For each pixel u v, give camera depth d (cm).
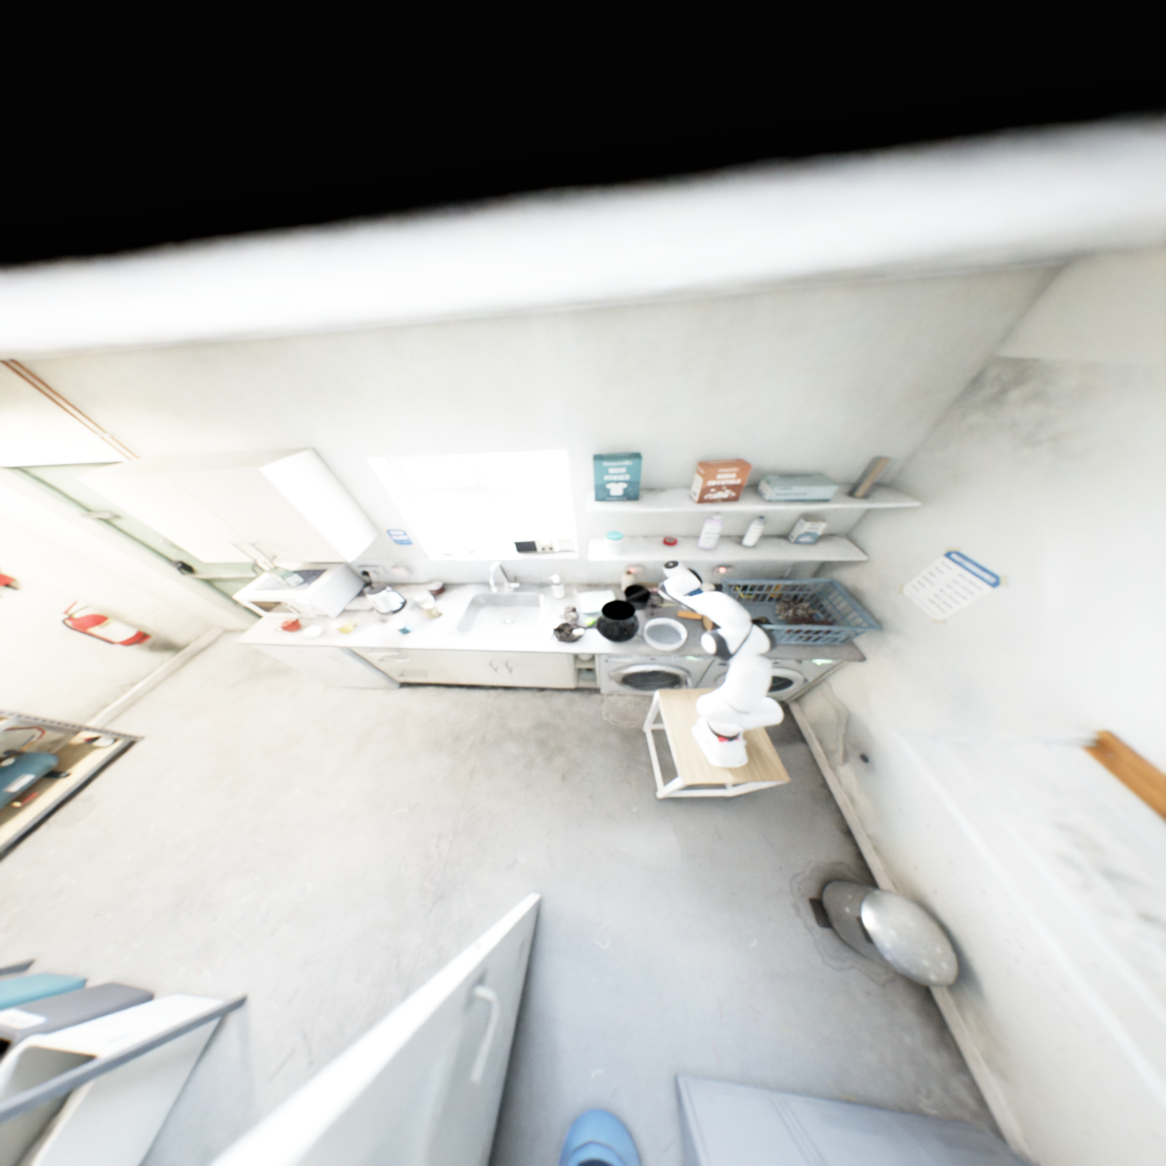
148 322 59.0
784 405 116.0
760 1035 115.0
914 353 101.3
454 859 160.2
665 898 144.3
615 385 114.6
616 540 151.3
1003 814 98.4
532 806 176.2
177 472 124.7
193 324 66.7
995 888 100.6
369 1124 42.0
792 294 92.4
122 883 161.3
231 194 5.2
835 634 159.9
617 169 5.2
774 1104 99.7
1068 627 84.3
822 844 155.5
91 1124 93.3
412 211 6.1
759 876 148.0
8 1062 96.5
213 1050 120.2
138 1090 103.0
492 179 5.2
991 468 100.9
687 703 141.2
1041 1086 90.2
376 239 7.4
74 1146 90.3
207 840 173.5
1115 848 62.9
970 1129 96.8
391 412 128.1
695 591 155.9
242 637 189.4
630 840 161.6
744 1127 90.8
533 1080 111.0
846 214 29.2
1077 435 82.5
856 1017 116.7
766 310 95.6
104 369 122.5
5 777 177.7
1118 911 61.3
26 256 6.7
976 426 104.8
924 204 28.2
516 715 219.6
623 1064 112.3
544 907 144.6
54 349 96.8
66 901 157.2
